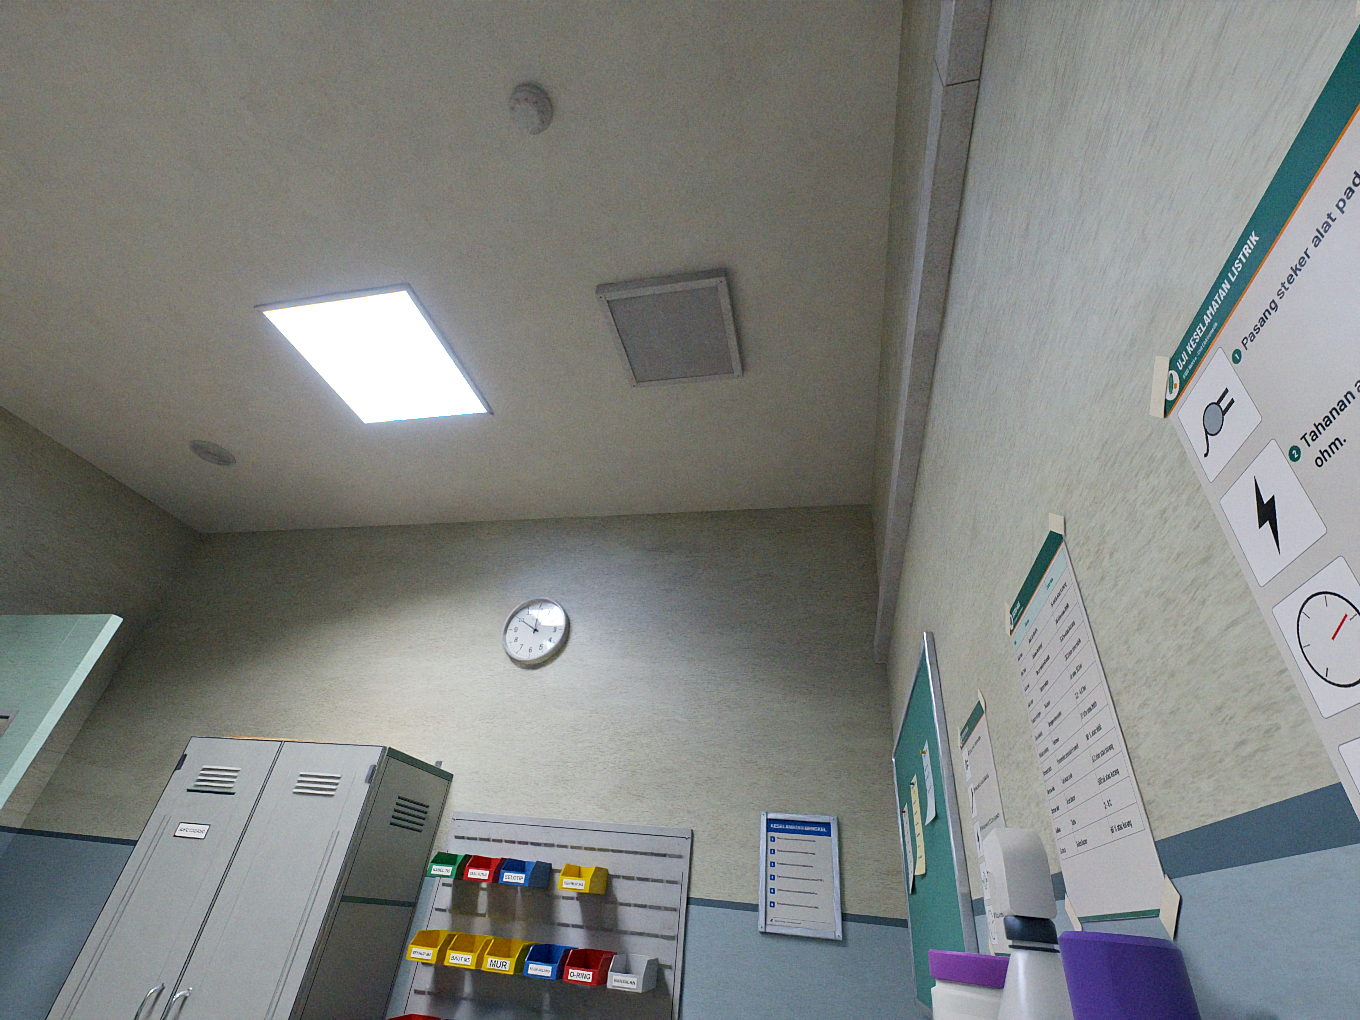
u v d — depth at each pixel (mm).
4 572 2687
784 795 2115
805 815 2056
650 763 2272
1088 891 513
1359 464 237
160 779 2683
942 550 1093
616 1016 1854
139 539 3222
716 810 2134
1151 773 405
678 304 1871
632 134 1517
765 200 1623
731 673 2399
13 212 1871
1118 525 435
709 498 2776
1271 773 294
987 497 779
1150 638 399
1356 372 236
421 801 2217
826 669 2328
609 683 2485
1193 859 361
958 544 960
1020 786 694
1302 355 262
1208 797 344
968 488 878
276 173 1688
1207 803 346
